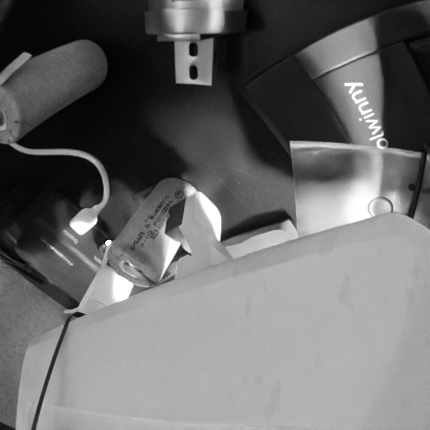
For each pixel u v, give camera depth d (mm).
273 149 92
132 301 84
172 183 118
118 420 74
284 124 60
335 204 76
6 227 139
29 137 114
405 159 54
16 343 368
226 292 61
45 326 406
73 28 56
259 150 95
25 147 121
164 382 64
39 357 123
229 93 77
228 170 108
